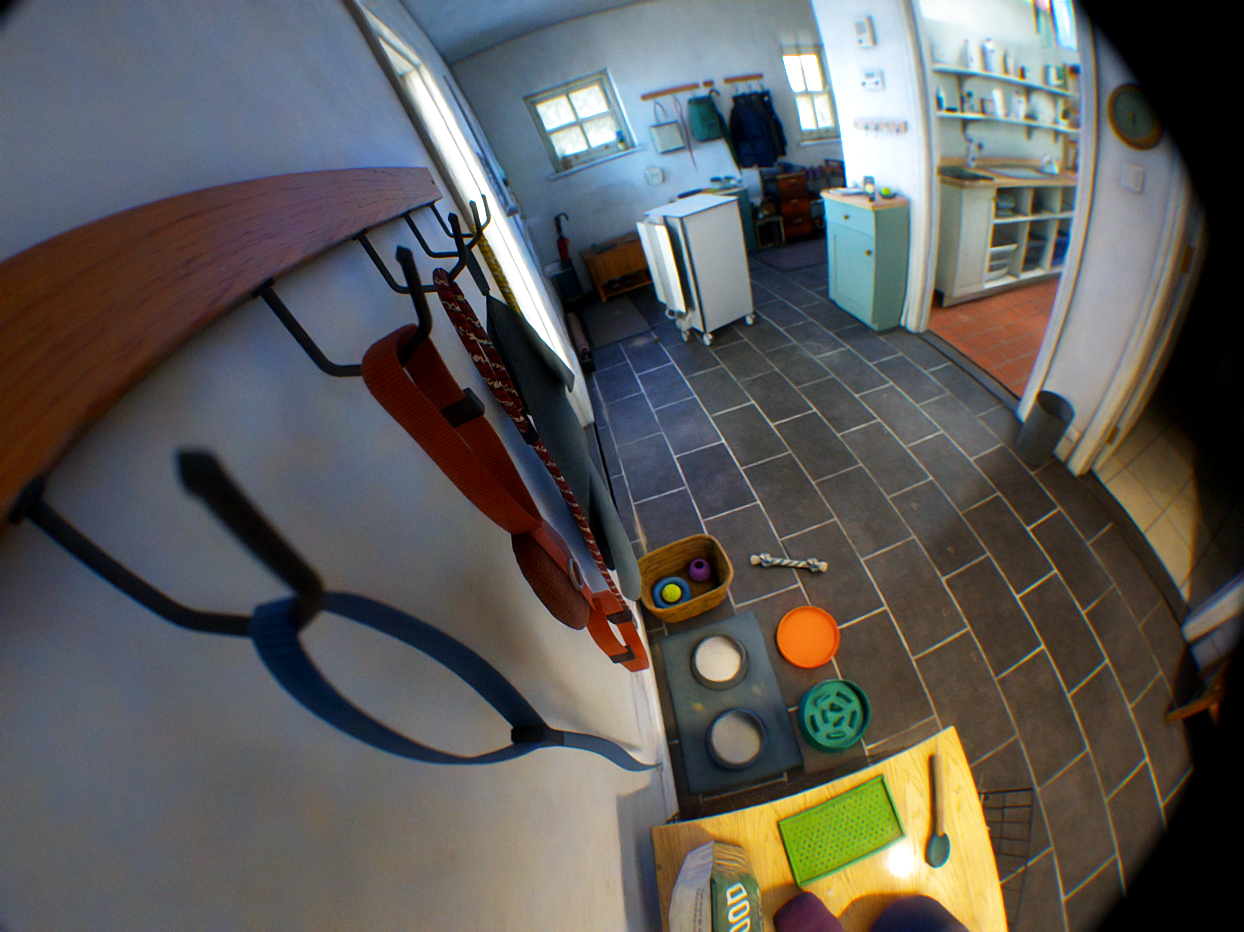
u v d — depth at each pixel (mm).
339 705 83
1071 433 736
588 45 2045
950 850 228
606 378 2533
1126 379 401
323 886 89
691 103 2283
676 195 3030
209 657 100
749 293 2188
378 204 287
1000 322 1385
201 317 109
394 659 194
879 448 1369
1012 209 1127
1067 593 588
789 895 315
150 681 75
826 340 1951
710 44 1948
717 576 1337
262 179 147
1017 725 503
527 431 401
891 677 843
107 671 63
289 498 163
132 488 89
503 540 406
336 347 228
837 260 1844
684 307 2184
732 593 1291
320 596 72
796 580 1210
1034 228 1178
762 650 1104
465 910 140
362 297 273
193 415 120
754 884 254
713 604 1263
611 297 3468
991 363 1282
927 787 319
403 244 380
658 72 2198
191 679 90
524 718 188
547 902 206
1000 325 1374
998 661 656
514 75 2234
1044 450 828
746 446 1703
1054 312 671
